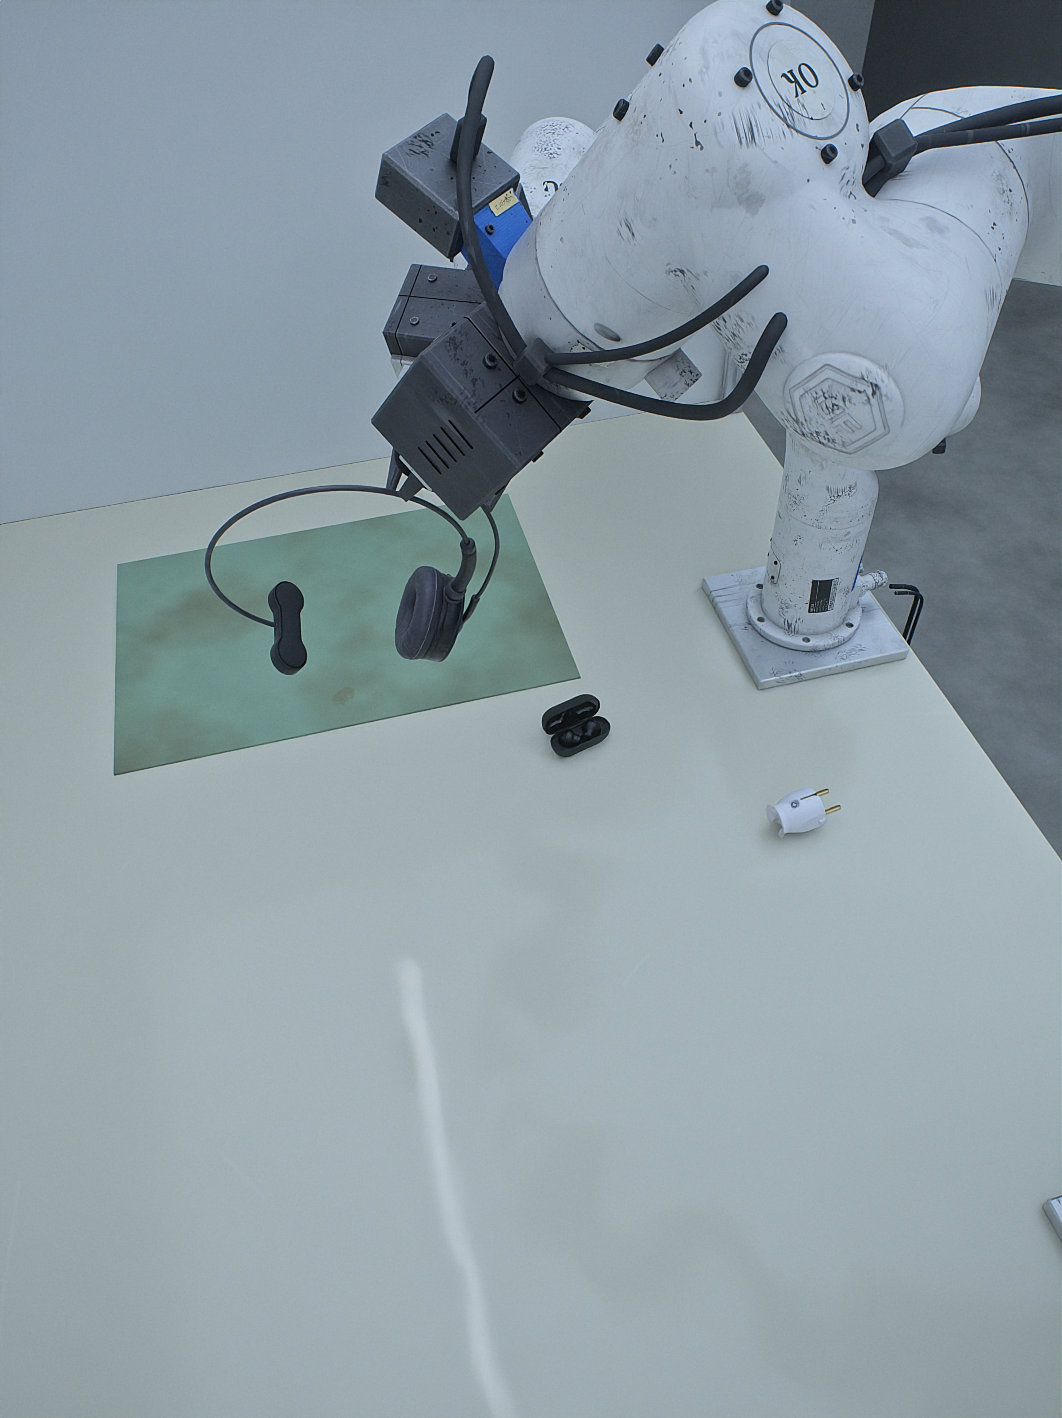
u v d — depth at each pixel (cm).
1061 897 93.9
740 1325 72.4
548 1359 71.4
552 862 98.1
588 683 113.3
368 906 95.6
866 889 95.1
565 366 41.2
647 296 36.6
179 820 102.8
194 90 105.8
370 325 128.3
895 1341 71.4
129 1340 73.0
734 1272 74.6
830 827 99.7
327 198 116.4
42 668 117.6
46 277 115.1
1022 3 328.0
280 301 123.5
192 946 93.5
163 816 103.2
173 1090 84.8
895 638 114.1
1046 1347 70.9
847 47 276.5
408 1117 82.7
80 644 120.0
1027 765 202.9
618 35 111.8
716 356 143.9
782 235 32.2
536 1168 79.8
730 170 31.3
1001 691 215.9
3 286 114.7
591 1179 79.1
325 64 107.0
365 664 115.9
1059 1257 74.5
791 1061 84.7
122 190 110.8
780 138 31.0
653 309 37.1
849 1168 79.0
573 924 93.7
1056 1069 83.5
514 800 103.1
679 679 113.2
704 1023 87.1
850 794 102.2
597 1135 81.3
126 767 107.2
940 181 34.5
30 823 103.2
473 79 39.3
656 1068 84.7
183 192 112.4
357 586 124.6
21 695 114.9
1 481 131.2
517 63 111.3
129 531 133.6
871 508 102.8
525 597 122.3
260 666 116.2
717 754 106.1
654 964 90.8
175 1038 87.7
